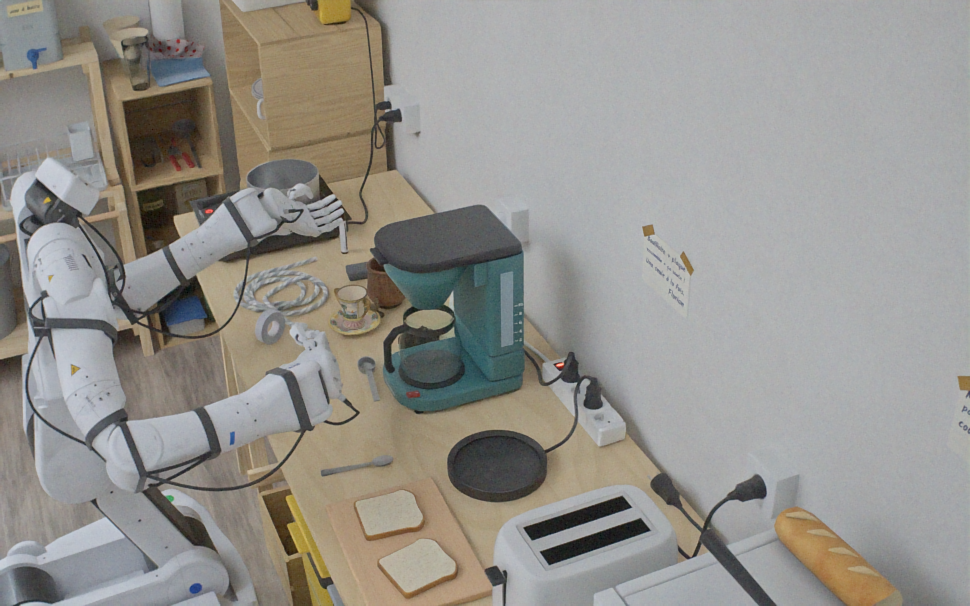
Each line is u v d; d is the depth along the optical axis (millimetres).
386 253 2117
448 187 2901
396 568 1861
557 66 2176
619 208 2077
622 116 1987
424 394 2241
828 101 1464
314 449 2163
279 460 2144
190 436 1784
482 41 2485
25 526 3124
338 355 2426
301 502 2036
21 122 3720
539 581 1616
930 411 1412
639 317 2101
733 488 1920
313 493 2057
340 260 2765
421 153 3038
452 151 2815
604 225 2148
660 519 1716
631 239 2061
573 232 2280
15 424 3523
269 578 2976
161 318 4033
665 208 1924
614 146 2040
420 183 3102
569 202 2266
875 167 1409
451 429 2213
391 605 1807
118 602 2324
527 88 2325
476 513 2012
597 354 2305
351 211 2979
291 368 1910
